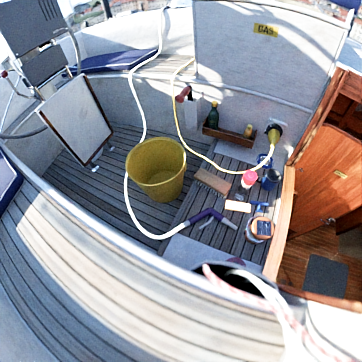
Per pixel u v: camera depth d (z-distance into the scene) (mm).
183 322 236
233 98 696
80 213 382
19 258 309
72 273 293
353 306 116
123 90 943
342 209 878
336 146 626
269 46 413
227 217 705
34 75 426
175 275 294
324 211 1025
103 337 220
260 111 682
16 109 812
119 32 906
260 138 816
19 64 353
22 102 835
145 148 785
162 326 234
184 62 806
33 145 921
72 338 213
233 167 836
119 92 972
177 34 802
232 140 824
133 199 884
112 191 923
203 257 628
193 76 704
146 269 295
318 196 965
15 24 232
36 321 223
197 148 1028
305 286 1502
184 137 1106
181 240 673
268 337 198
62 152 1170
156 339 220
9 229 358
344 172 687
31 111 808
